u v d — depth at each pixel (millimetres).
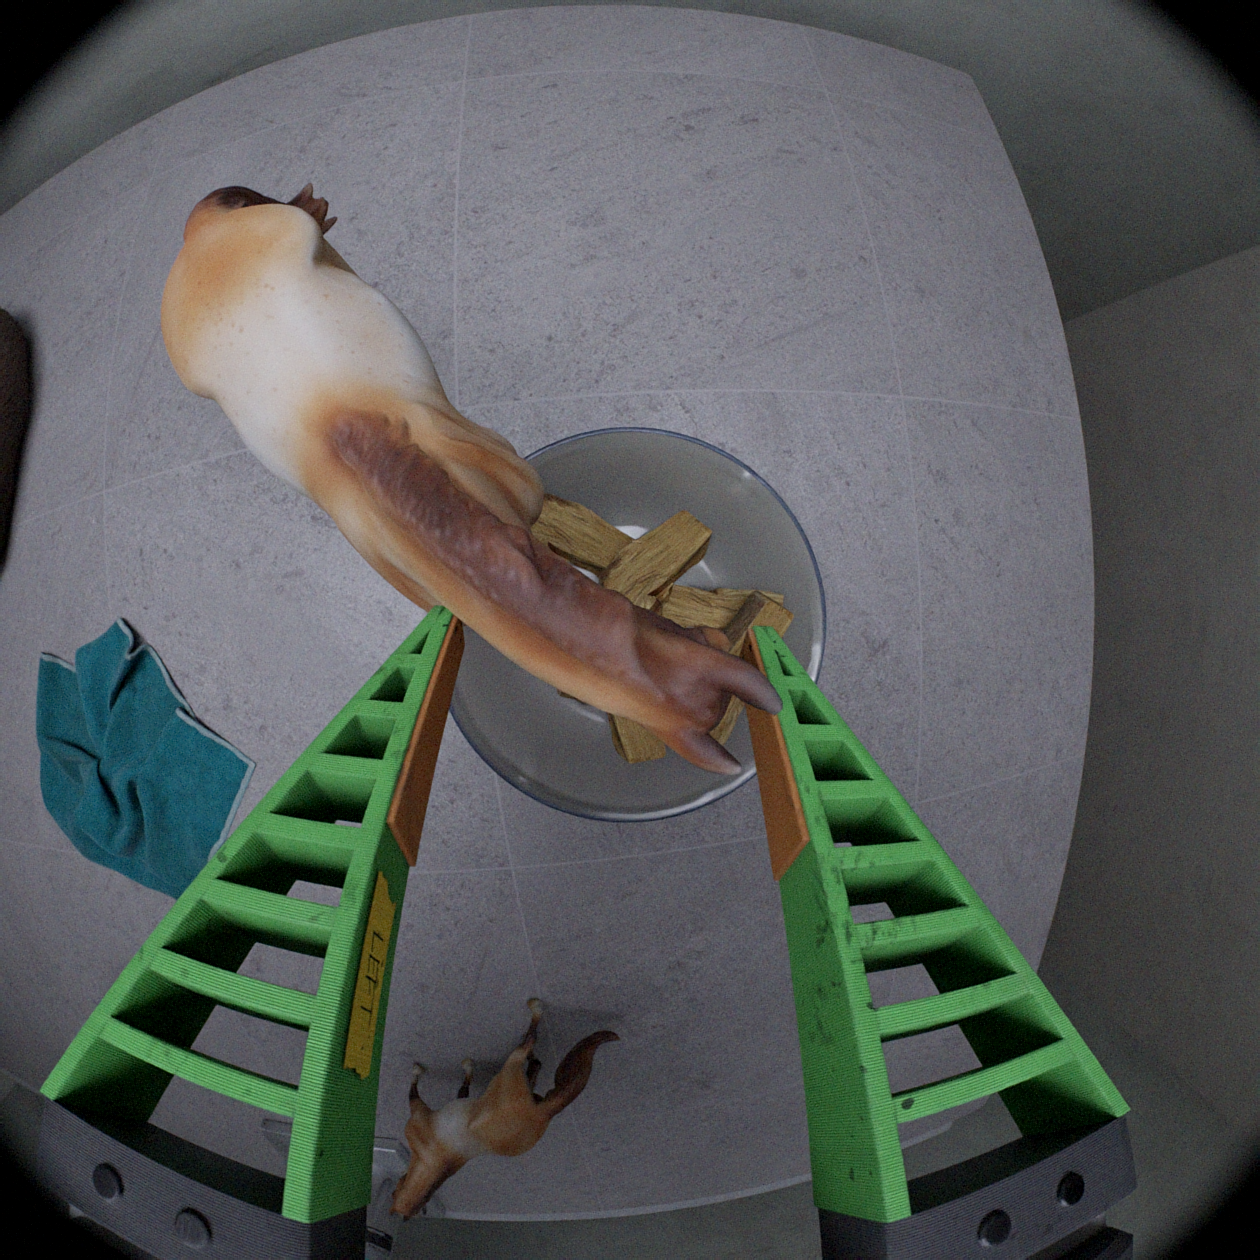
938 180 345
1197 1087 519
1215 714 723
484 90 298
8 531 288
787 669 97
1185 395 707
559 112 309
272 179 287
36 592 301
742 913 398
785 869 76
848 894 73
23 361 250
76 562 305
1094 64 252
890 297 354
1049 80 312
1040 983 51
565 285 330
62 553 302
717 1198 460
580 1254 576
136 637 321
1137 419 856
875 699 388
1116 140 362
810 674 327
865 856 67
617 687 80
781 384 354
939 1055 456
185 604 324
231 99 262
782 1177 462
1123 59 220
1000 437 377
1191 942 690
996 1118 728
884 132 335
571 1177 426
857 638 381
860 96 327
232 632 332
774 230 339
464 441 102
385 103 289
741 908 397
